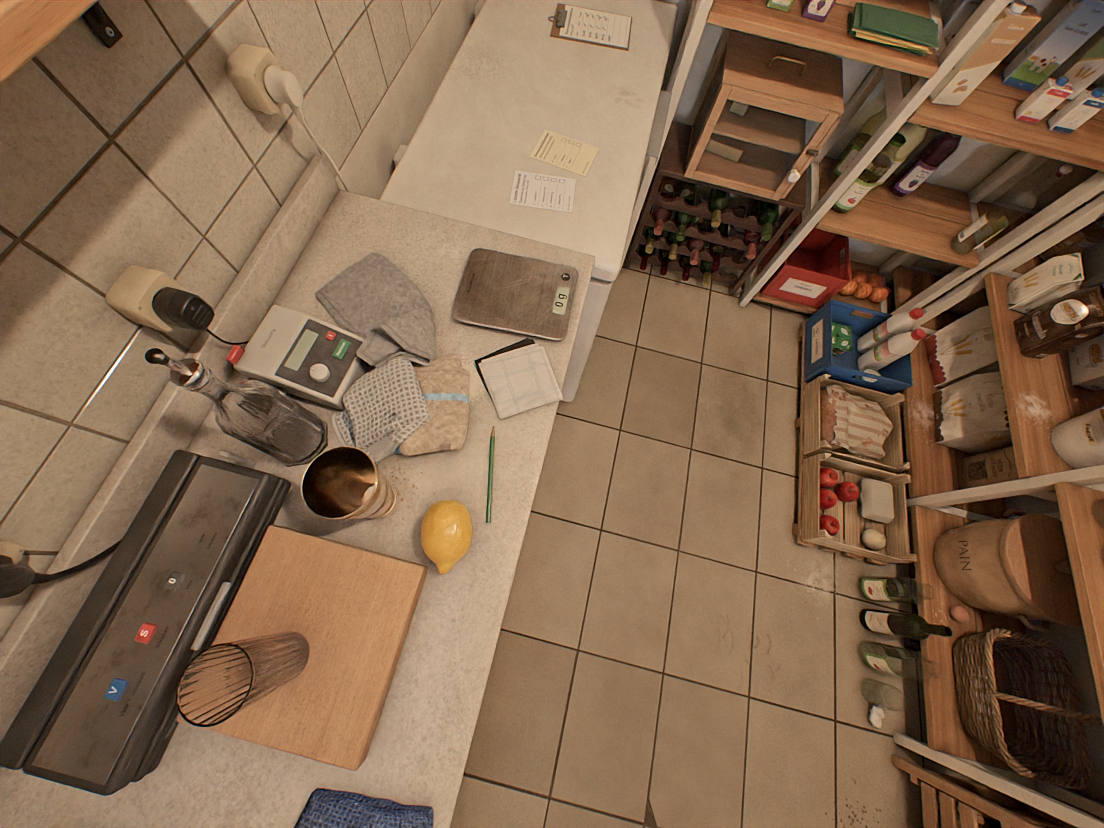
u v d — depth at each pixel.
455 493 0.669
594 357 1.797
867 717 1.399
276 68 0.608
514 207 0.952
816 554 1.577
